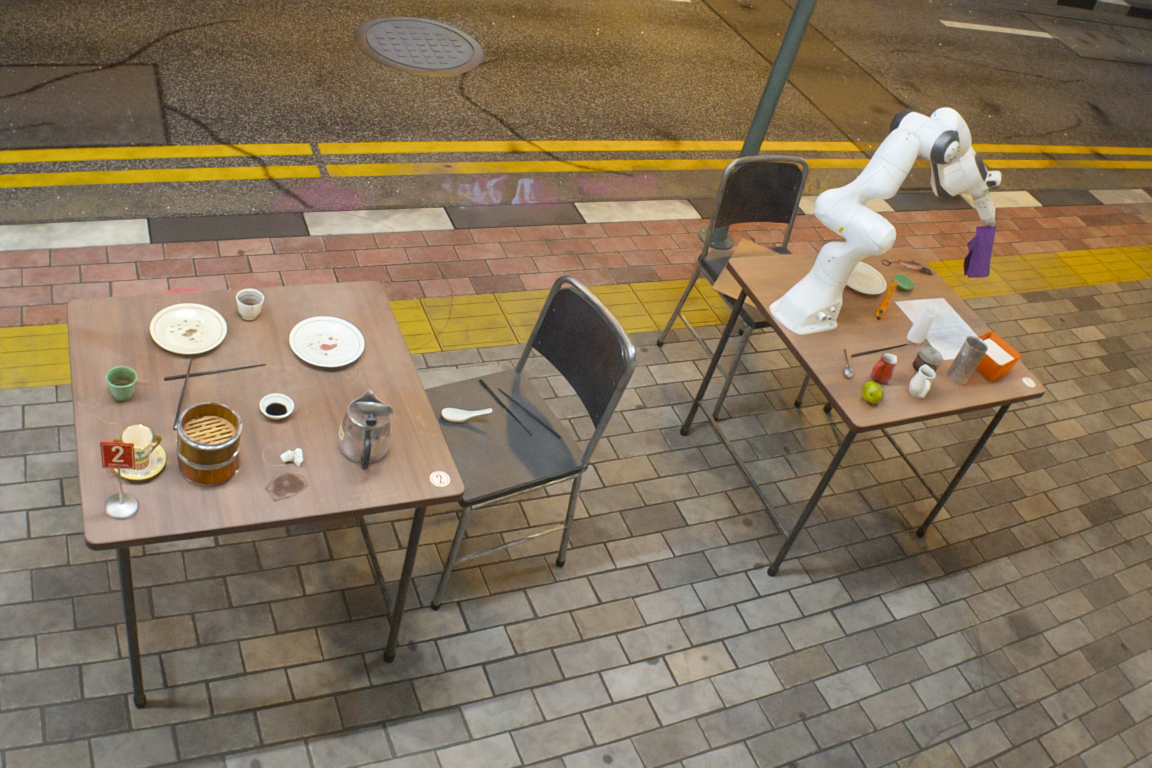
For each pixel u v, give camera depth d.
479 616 2.896
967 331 3.296
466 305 3.988
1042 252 5.554
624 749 2.663
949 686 3.068
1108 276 5.531
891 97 6.747
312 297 2.659
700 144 5.515
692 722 2.777
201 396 2.295
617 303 4.227
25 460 2.894
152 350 2.366
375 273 4.001
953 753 2.868
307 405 2.359
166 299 2.513
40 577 2.609
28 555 2.649
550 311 2.921
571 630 2.933
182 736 2.379
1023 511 3.806
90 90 4.520
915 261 3.572
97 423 2.152
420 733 2.561
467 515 2.670
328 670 2.637
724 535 3.371
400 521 3.098
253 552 2.867
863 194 2.932
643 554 3.224
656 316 4.228
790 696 2.918
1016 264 5.362
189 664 2.540
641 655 2.919
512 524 3.194
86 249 3.686
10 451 2.900
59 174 3.989
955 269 5.150
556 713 2.705
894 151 2.890
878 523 3.577
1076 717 3.068
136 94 4.584
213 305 2.540
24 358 3.200
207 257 3.831
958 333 3.273
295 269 3.904
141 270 3.677
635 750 2.670
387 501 2.199
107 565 2.702
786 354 4.236
